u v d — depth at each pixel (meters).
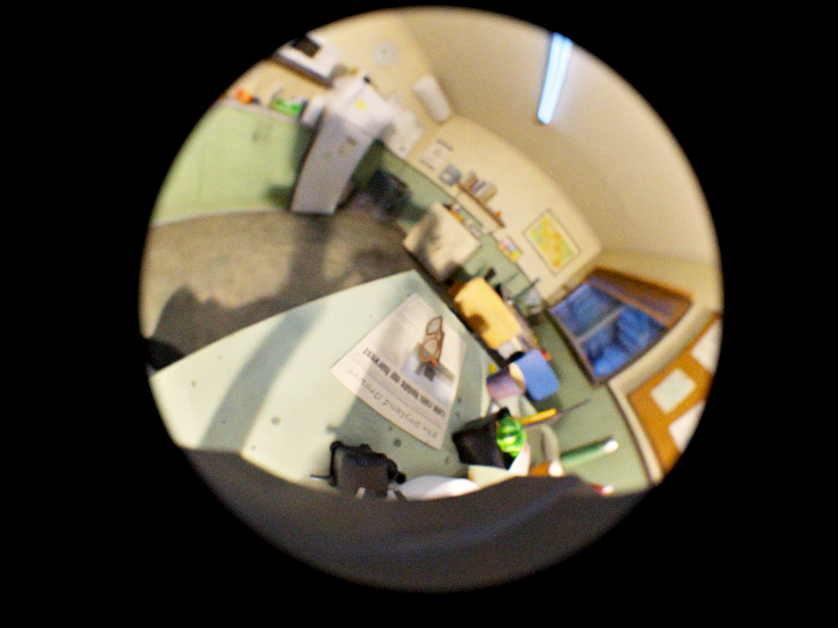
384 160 1.886
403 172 2.335
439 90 0.969
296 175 0.904
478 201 1.860
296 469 0.067
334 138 0.782
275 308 0.656
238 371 0.081
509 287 2.302
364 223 2.037
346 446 0.114
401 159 2.070
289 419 0.097
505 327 0.761
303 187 0.974
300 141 0.614
